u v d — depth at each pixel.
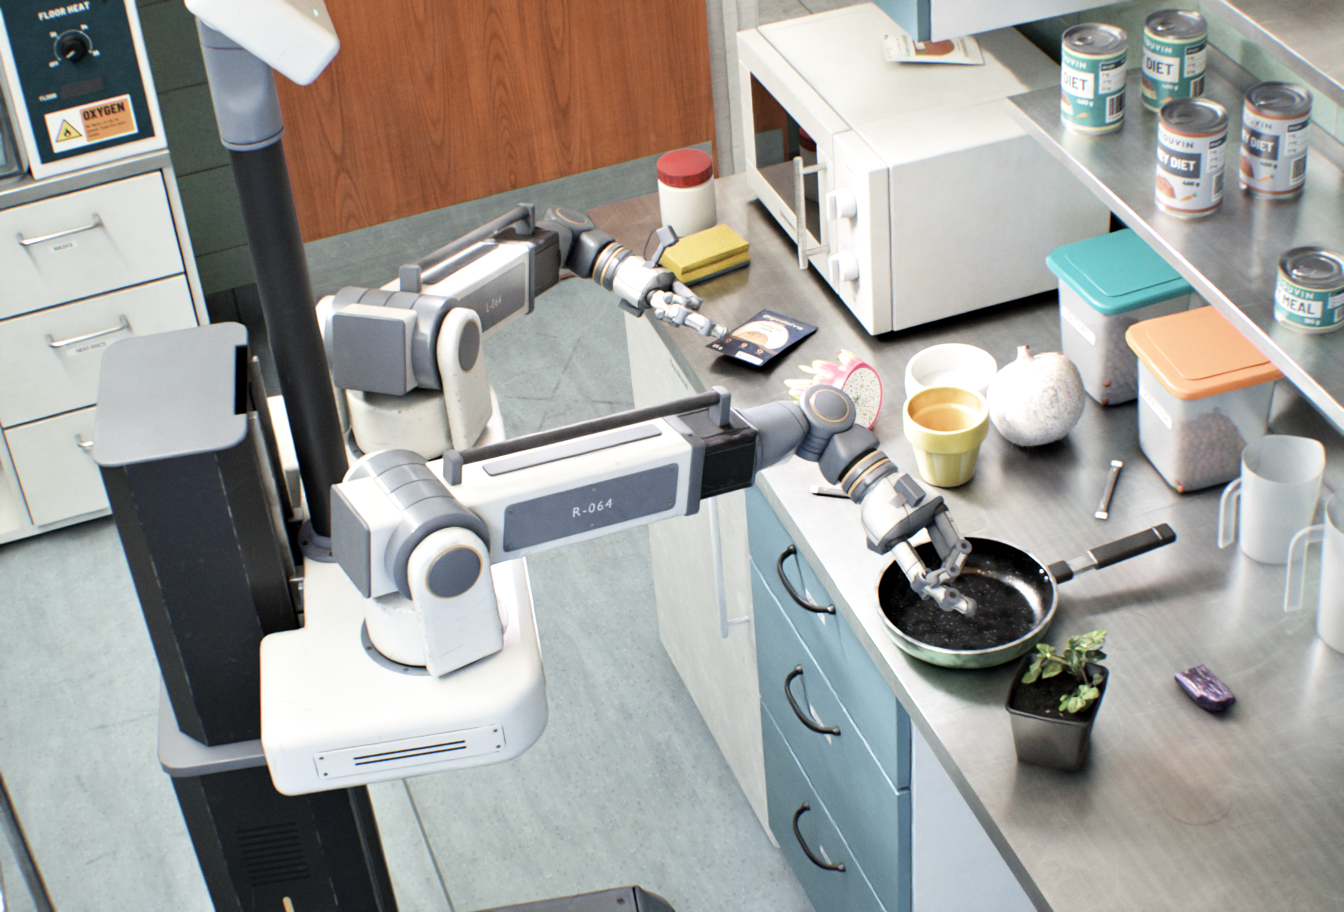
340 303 2.304
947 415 2.598
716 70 4.608
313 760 2.049
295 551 2.319
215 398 2.103
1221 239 2.234
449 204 4.509
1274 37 1.912
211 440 2.046
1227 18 1.982
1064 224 2.823
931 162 2.693
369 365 2.271
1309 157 2.361
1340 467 2.475
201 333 2.202
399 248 4.525
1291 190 2.289
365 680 2.081
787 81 2.882
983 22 2.527
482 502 2.034
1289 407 2.555
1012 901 2.703
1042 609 2.369
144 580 2.142
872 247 2.739
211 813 2.294
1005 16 2.532
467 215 4.539
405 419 2.318
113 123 3.652
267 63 1.824
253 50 1.808
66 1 3.496
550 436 2.086
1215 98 2.487
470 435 2.344
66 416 3.939
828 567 2.476
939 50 2.885
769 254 3.035
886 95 2.824
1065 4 2.551
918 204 2.724
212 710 2.237
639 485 2.127
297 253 2.036
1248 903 2.019
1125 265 2.628
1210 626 2.340
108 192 3.713
